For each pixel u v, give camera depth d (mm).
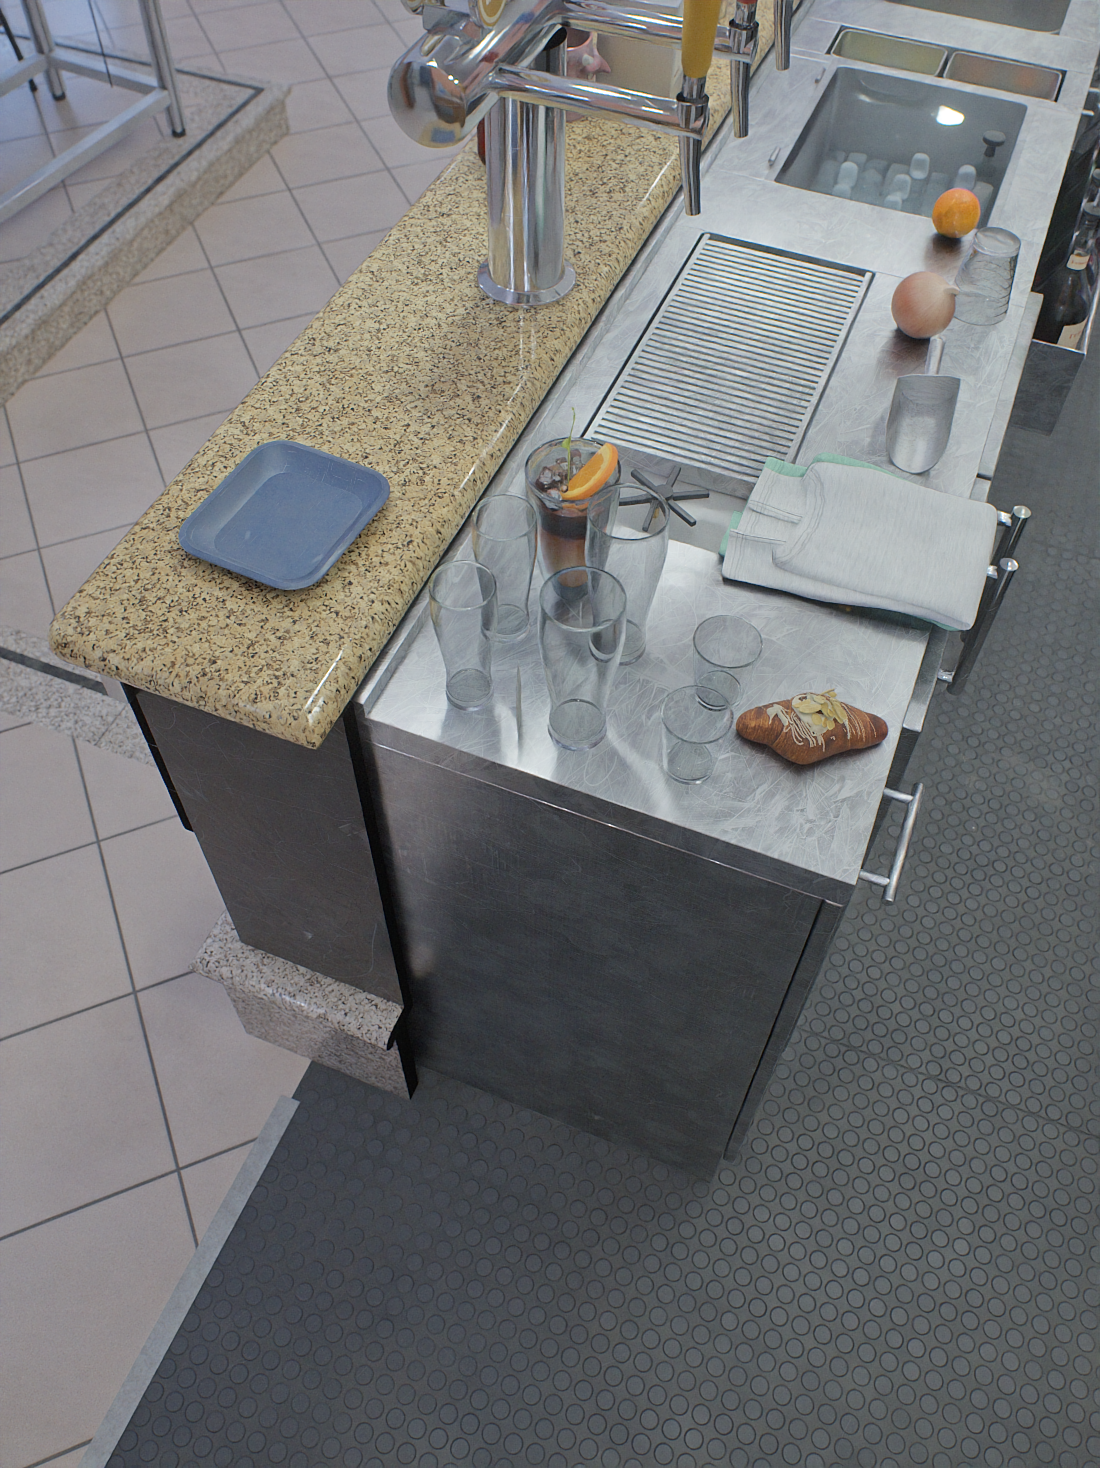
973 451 1397
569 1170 1802
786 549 1254
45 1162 1793
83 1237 1733
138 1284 1698
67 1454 1574
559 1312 1688
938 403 1436
